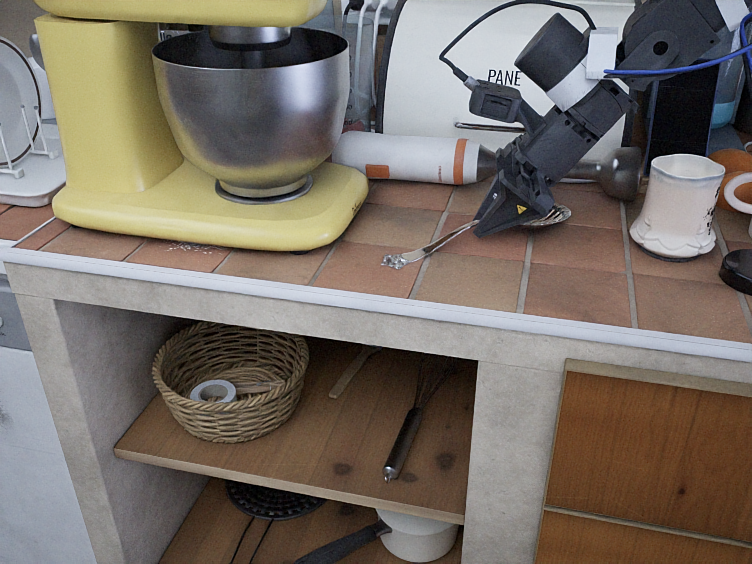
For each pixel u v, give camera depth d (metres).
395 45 1.013
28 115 1.101
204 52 0.820
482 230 0.764
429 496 0.868
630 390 0.640
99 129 0.773
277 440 0.952
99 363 0.891
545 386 0.685
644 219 0.743
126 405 0.964
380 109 1.012
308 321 0.716
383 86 1.006
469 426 0.975
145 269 0.735
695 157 0.748
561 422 0.676
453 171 0.884
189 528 1.162
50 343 0.823
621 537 0.730
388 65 1.015
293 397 0.966
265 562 1.105
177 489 1.144
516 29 0.994
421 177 0.903
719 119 0.972
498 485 0.763
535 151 0.712
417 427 0.947
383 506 0.870
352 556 1.115
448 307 0.670
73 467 0.929
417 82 0.999
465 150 0.879
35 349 0.835
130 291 0.754
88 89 0.753
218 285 0.717
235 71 0.659
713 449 0.650
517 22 1.001
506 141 0.989
